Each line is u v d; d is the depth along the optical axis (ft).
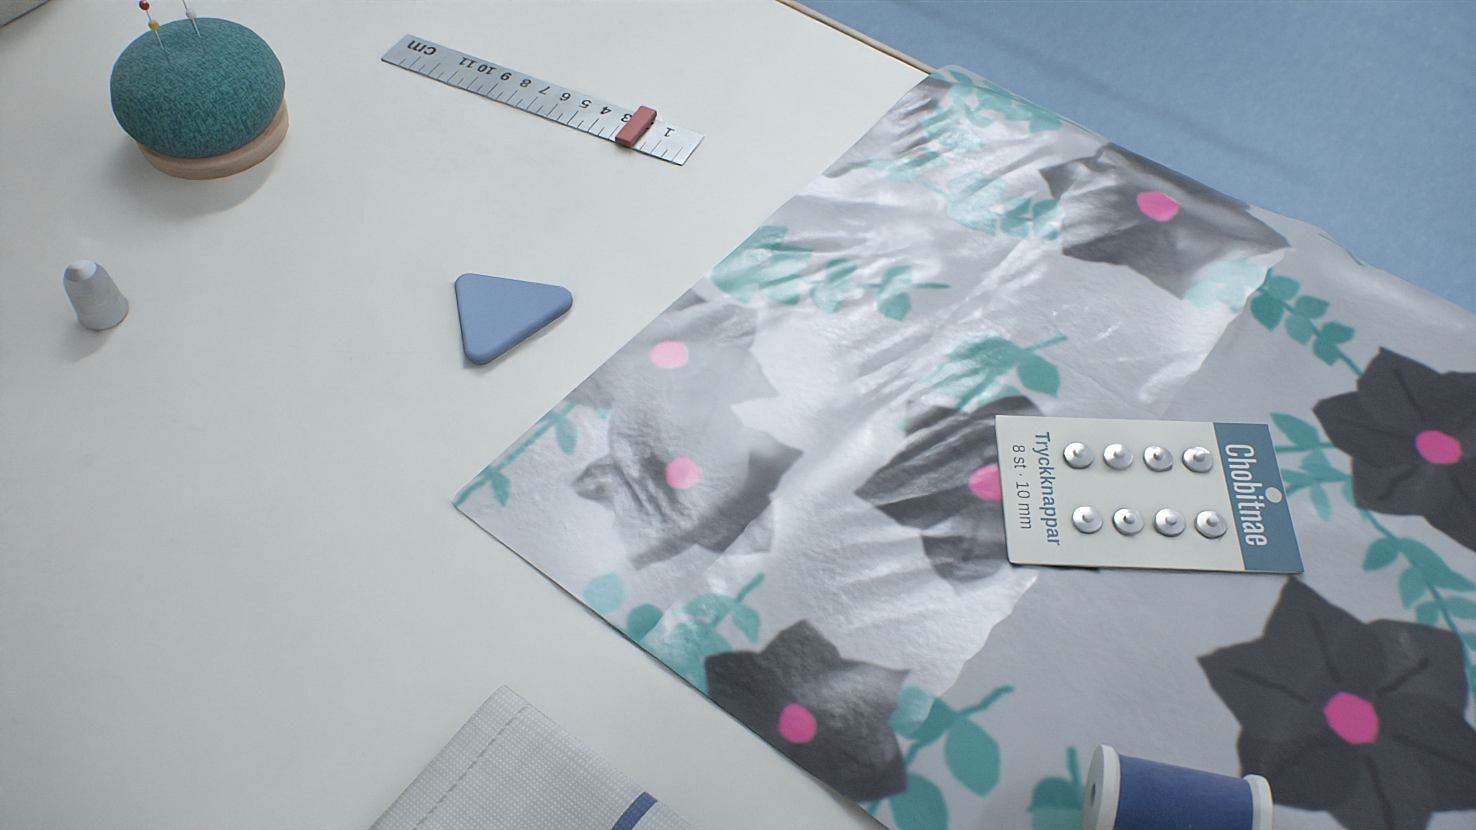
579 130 1.836
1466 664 1.347
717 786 1.271
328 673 1.341
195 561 1.419
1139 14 6.011
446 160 1.798
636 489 1.473
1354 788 1.268
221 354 1.592
